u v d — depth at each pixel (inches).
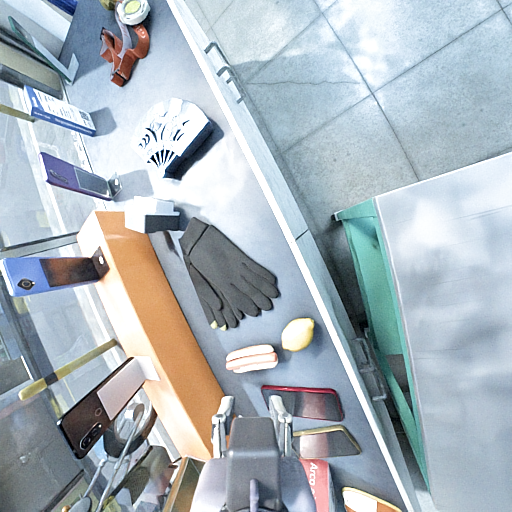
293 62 27.26
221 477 2.56
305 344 10.17
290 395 12.79
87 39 16.57
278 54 27.93
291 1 25.49
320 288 12.96
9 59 17.59
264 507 2.02
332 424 12.16
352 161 26.62
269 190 11.23
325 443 12.29
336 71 25.08
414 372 8.36
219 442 3.81
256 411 15.15
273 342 13.03
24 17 15.49
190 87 12.25
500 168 5.88
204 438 12.81
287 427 4.38
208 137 12.34
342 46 24.08
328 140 27.47
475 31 17.96
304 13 25.14
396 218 7.70
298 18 25.62
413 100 21.98
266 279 12.04
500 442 7.07
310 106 27.57
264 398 13.89
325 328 11.20
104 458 40.51
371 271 20.85
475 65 18.62
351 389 11.12
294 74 27.57
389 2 20.75
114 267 12.95
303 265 11.15
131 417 49.88
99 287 14.75
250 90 31.05
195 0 32.08
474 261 6.69
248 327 13.74
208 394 14.98
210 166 12.68
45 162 12.06
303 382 12.57
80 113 17.28
